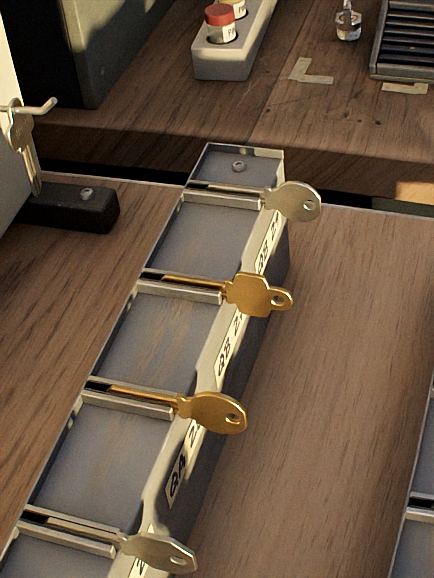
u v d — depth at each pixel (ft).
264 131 2.169
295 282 1.611
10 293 1.671
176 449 1.148
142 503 1.050
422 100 2.203
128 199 1.828
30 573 0.989
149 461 1.088
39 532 1.008
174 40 2.538
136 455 1.096
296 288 1.600
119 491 1.061
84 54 2.199
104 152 2.323
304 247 1.672
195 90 2.332
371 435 1.361
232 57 2.290
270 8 2.556
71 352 1.550
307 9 2.598
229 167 1.478
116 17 2.330
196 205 1.418
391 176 2.091
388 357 1.466
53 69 2.262
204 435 1.263
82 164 2.471
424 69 2.224
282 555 1.233
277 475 1.330
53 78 2.283
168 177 2.407
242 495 1.312
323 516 1.270
